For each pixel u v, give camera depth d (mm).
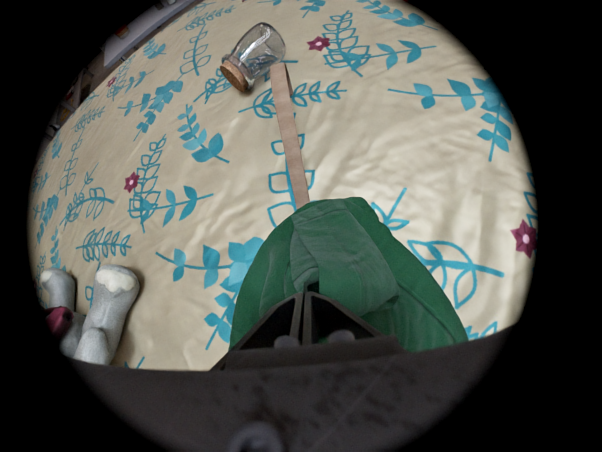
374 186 226
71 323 235
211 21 407
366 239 155
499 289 169
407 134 230
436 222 200
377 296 111
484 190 193
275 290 181
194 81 358
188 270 262
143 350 252
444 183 206
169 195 302
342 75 274
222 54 358
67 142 457
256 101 303
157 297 265
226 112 313
